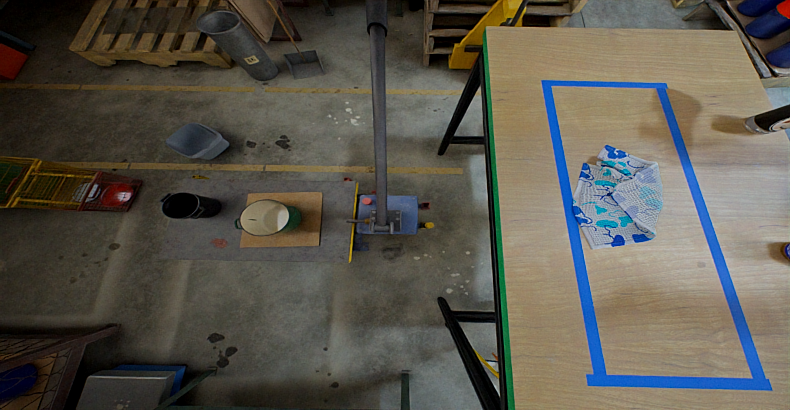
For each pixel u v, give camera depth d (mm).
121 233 1139
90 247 1120
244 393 953
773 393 304
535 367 312
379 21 221
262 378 968
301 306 1047
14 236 1134
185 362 984
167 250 828
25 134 1295
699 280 343
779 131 415
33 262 1100
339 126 1312
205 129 1234
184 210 824
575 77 448
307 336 1012
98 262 1100
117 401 847
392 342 1006
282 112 1338
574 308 332
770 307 333
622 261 351
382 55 240
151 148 1271
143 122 1318
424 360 987
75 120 1321
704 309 332
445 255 1111
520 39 476
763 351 317
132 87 1386
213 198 863
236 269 1092
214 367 975
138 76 1409
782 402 301
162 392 859
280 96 1369
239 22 1061
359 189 1205
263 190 892
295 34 1438
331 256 822
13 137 1289
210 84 1393
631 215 366
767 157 400
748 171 393
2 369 724
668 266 349
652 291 339
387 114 1335
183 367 952
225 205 875
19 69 1417
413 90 1382
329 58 1450
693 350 317
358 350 998
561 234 362
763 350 318
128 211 1170
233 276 1083
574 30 483
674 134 413
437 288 1069
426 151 1268
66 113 1334
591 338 321
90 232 1140
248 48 1169
